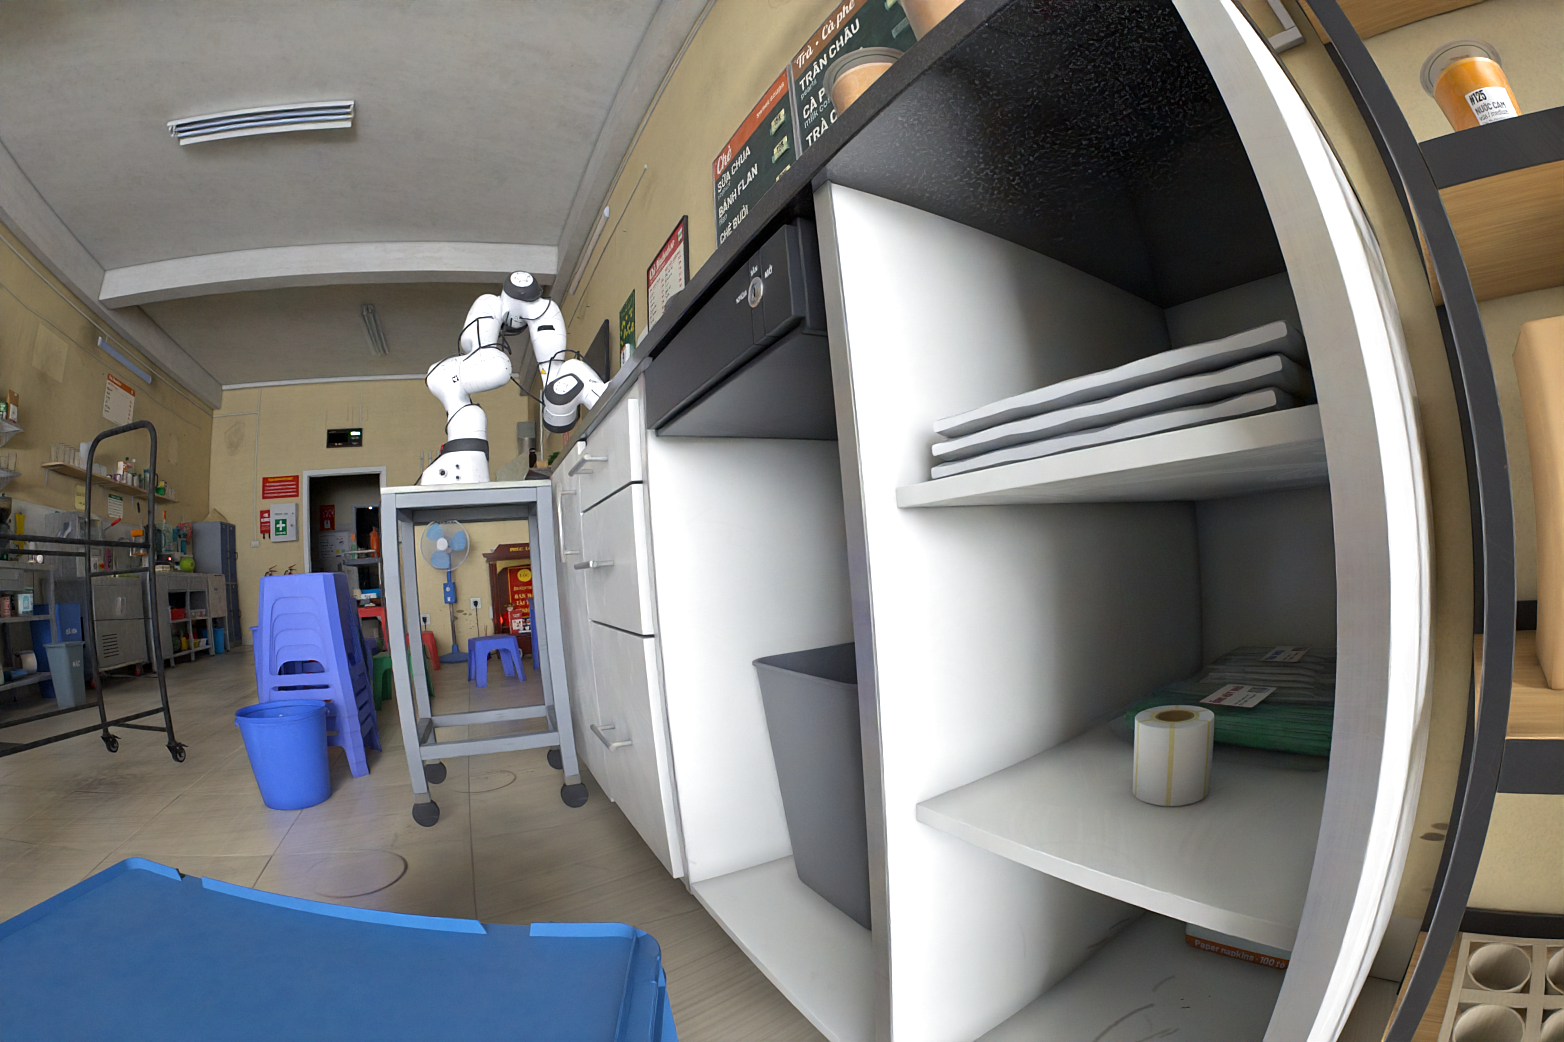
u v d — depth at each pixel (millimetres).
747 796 894
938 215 478
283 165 2546
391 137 2716
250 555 5728
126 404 3320
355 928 343
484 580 4650
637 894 984
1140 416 284
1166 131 328
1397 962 368
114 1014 131
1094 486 359
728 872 869
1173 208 435
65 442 2371
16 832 519
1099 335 585
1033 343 524
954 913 440
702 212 2059
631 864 1106
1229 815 303
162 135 1712
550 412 1613
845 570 1005
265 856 924
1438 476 402
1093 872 286
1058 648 512
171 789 1145
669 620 856
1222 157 345
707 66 2002
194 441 4962
